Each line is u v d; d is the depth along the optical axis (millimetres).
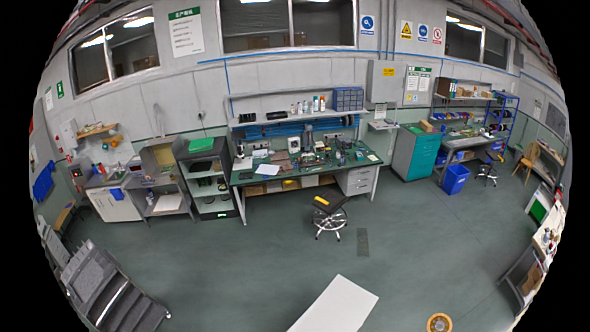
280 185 3178
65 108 1943
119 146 2562
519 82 3466
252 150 3097
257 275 2163
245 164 2752
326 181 3328
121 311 1149
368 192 3333
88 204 2874
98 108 2192
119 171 2461
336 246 2481
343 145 2506
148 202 2763
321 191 3424
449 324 1390
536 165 3068
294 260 2336
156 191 3090
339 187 3489
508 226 2252
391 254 2294
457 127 3609
